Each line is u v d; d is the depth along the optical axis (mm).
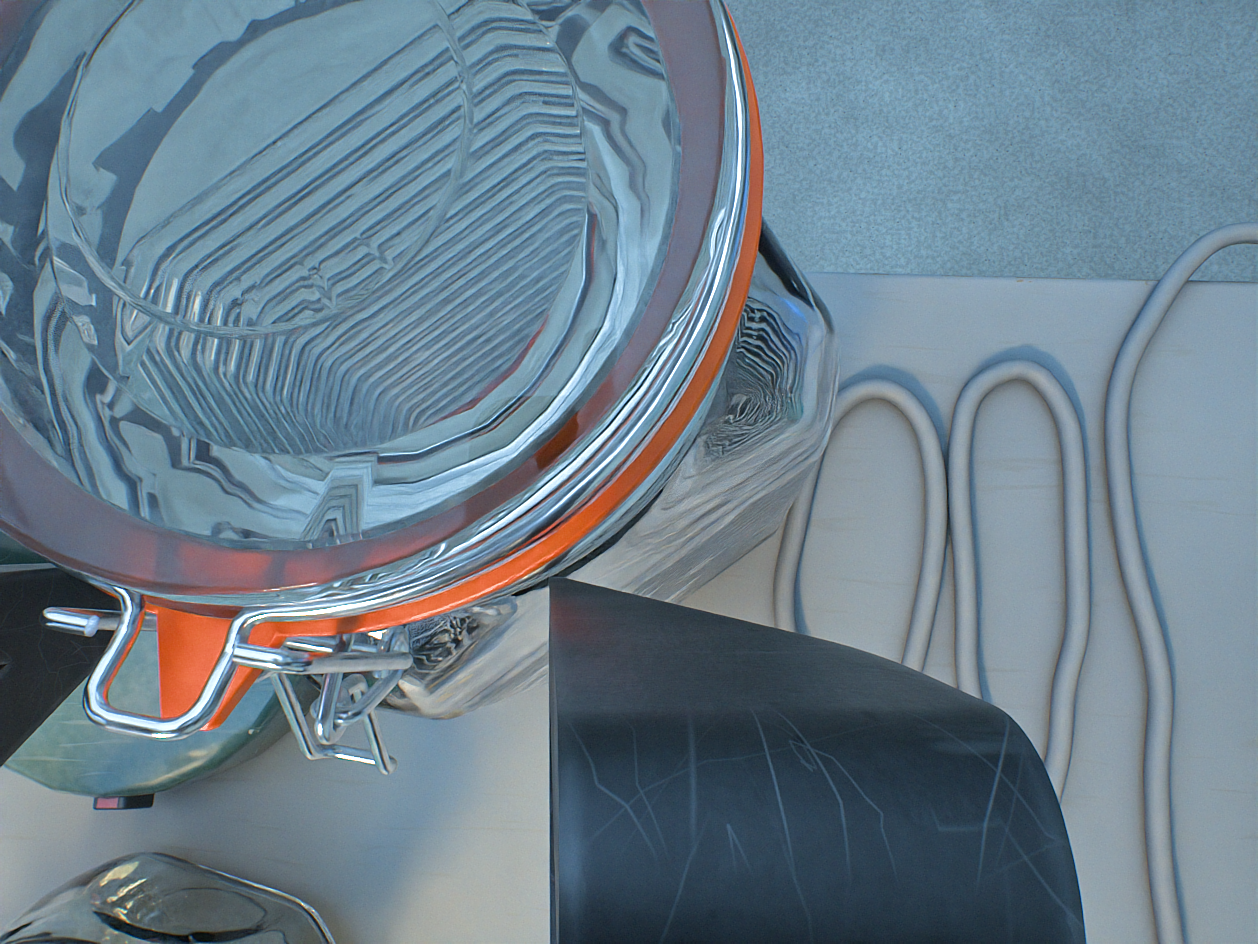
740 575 307
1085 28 1115
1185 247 1062
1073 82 1106
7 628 95
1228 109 1082
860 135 1124
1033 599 296
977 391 301
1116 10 1115
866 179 1114
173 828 313
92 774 287
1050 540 298
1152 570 294
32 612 98
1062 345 308
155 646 284
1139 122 1090
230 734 285
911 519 304
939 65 1127
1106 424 298
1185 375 302
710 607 306
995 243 1086
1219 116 1082
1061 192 1087
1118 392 297
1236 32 1095
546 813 301
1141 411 302
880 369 313
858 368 314
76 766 287
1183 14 1105
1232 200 1065
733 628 65
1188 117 1085
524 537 84
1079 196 1084
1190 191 1072
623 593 90
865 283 318
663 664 51
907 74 1129
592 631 64
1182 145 1081
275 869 308
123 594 87
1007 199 1092
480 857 301
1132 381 298
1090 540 297
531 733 306
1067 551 293
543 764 304
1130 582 289
